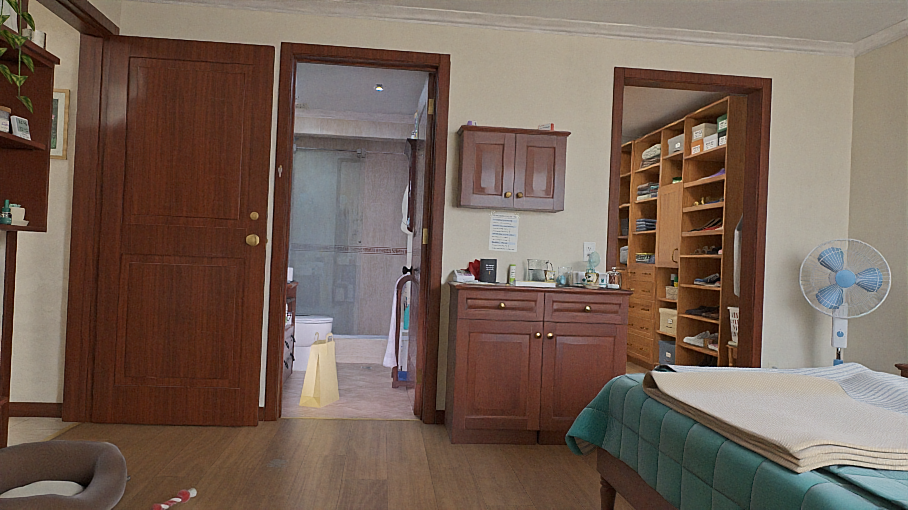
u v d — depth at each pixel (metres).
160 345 3.553
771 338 4.062
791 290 4.077
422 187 4.098
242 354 3.584
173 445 3.210
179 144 3.565
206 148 3.577
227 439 3.350
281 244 3.748
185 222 3.572
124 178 3.546
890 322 3.742
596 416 2.357
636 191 6.676
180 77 3.567
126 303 3.544
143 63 3.557
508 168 3.704
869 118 3.975
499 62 3.894
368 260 6.987
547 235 3.920
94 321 3.562
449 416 3.582
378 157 7.001
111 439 3.265
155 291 3.552
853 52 4.103
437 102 3.856
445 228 3.858
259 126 3.597
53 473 2.565
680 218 5.540
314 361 4.178
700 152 5.234
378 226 6.999
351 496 2.636
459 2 3.687
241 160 3.599
